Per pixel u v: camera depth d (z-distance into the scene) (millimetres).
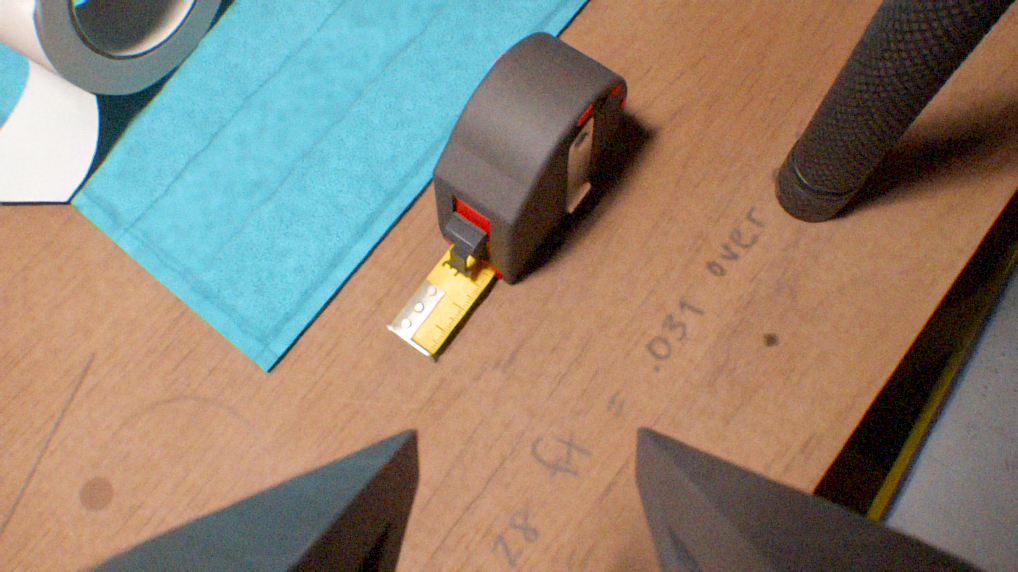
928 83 223
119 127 335
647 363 302
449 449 296
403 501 133
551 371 302
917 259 310
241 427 301
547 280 313
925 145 323
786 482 288
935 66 215
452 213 285
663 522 126
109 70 309
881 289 307
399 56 340
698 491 108
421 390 302
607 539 285
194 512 293
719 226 316
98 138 334
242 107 335
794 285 309
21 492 297
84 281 320
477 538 286
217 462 297
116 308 316
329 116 333
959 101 328
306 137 330
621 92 282
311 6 348
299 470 295
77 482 297
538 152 255
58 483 297
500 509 289
